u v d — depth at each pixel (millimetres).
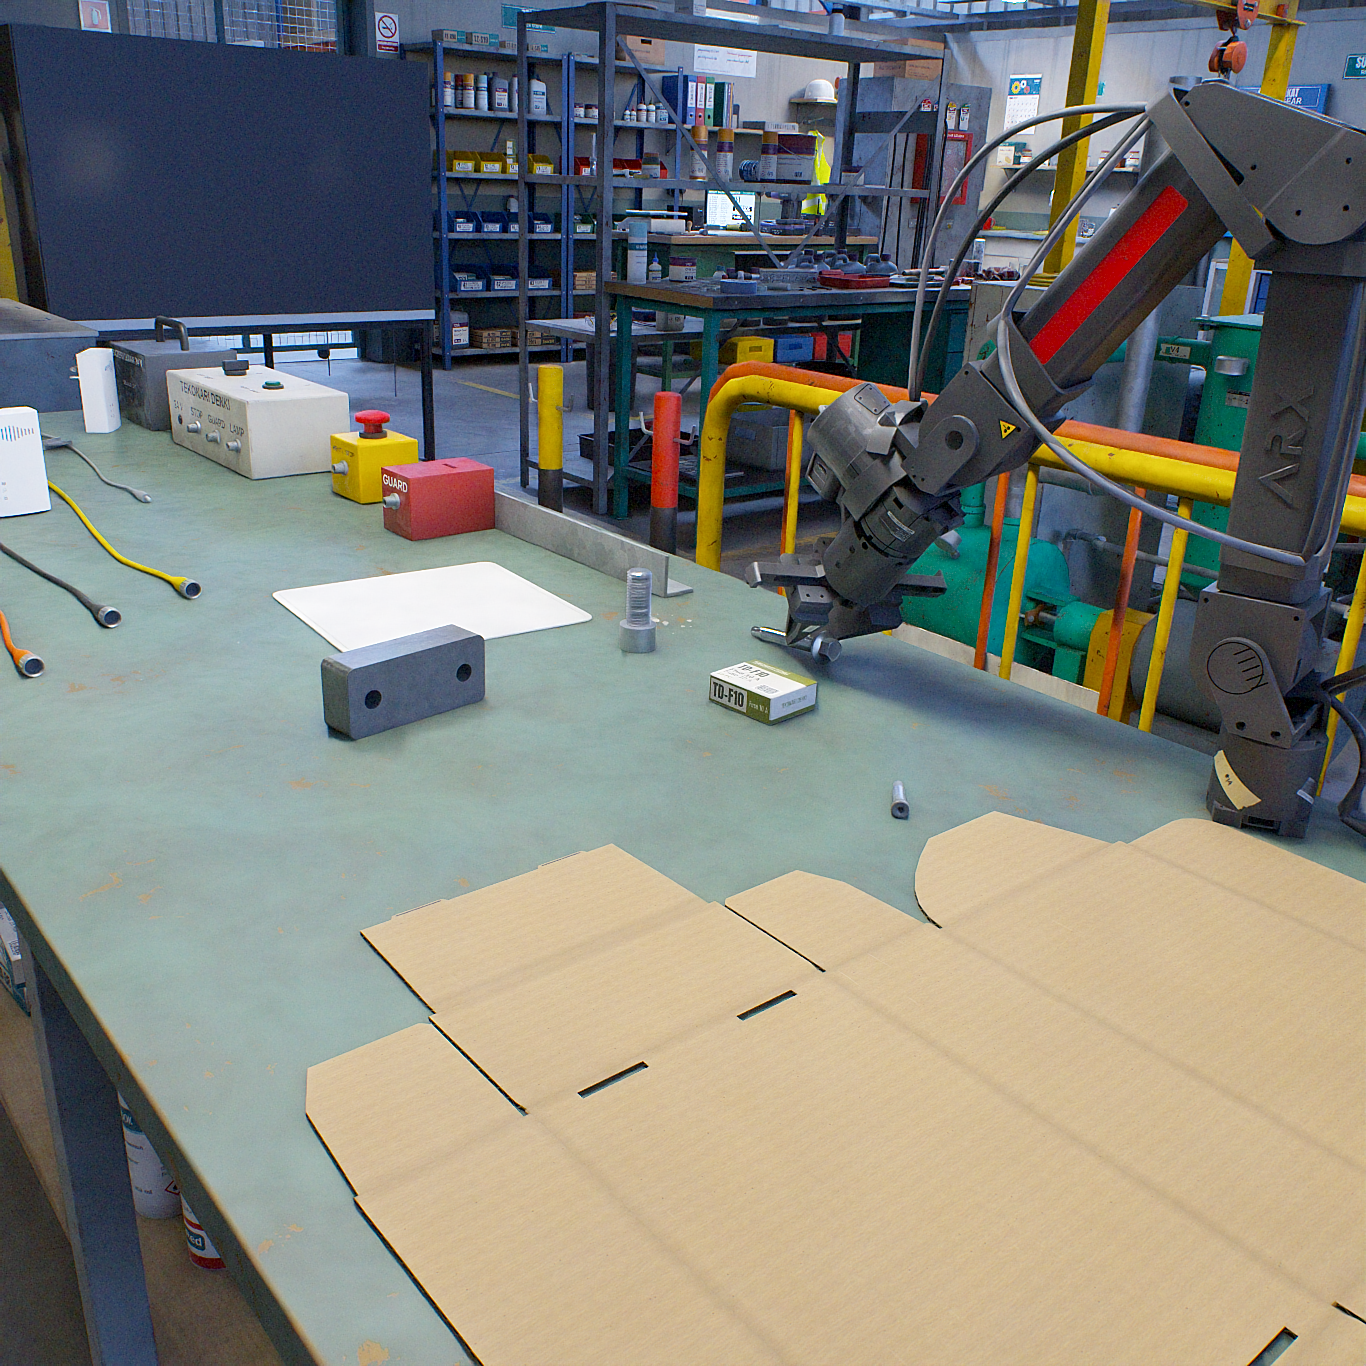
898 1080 554
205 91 3882
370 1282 447
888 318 5260
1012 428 819
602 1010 592
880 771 852
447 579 1203
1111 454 1200
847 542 939
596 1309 437
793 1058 565
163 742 850
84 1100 910
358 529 1361
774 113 9858
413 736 875
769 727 913
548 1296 441
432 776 819
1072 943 661
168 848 721
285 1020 581
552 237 8457
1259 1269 465
